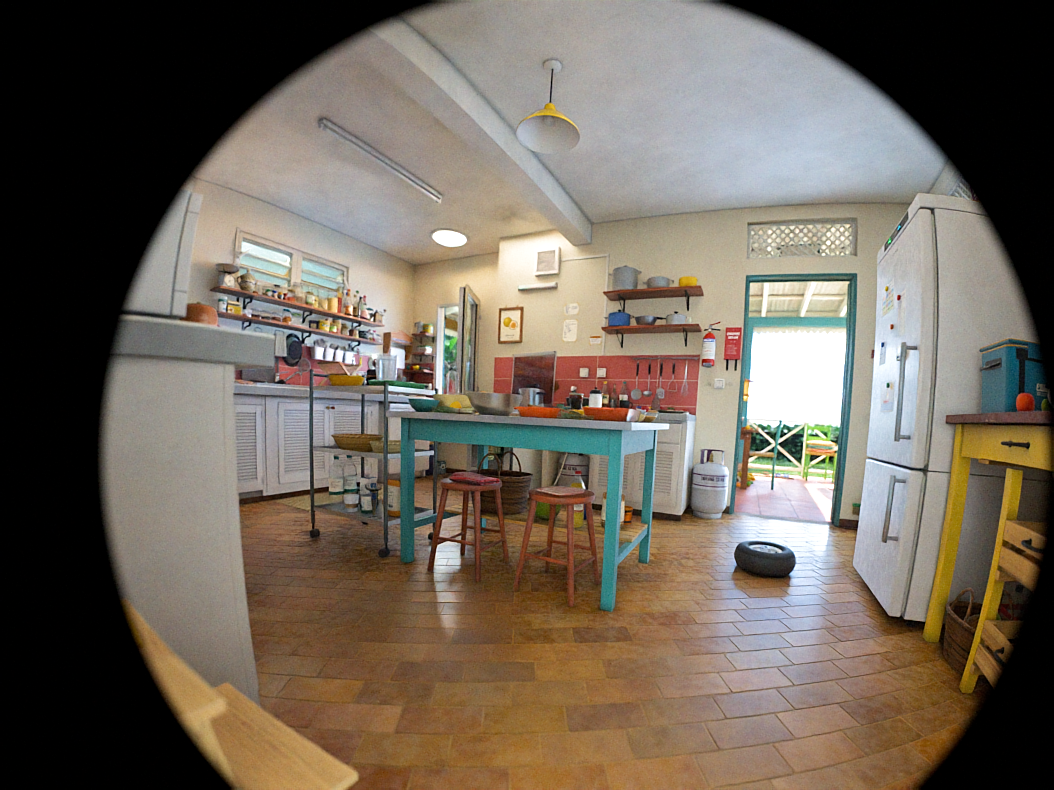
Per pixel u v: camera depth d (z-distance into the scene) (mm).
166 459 671
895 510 1631
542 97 2233
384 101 2219
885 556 1689
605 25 1670
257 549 2093
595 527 2128
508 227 4092
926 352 1451
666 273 3718
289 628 1360
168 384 663
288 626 1372
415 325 5137
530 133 2069
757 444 10725
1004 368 1143
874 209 3013
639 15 1584
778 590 1958
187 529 713
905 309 1624
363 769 814
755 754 920
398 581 1860
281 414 3241
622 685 1200
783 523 3374
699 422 3700
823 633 1526
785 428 10513
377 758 853
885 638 1468
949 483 1448
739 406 3559
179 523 698
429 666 1236
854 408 3211
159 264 618
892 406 1766
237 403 2904
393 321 5040
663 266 3723
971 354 1384
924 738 902
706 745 956
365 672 1170
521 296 4304
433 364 5234
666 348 3768
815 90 1919
